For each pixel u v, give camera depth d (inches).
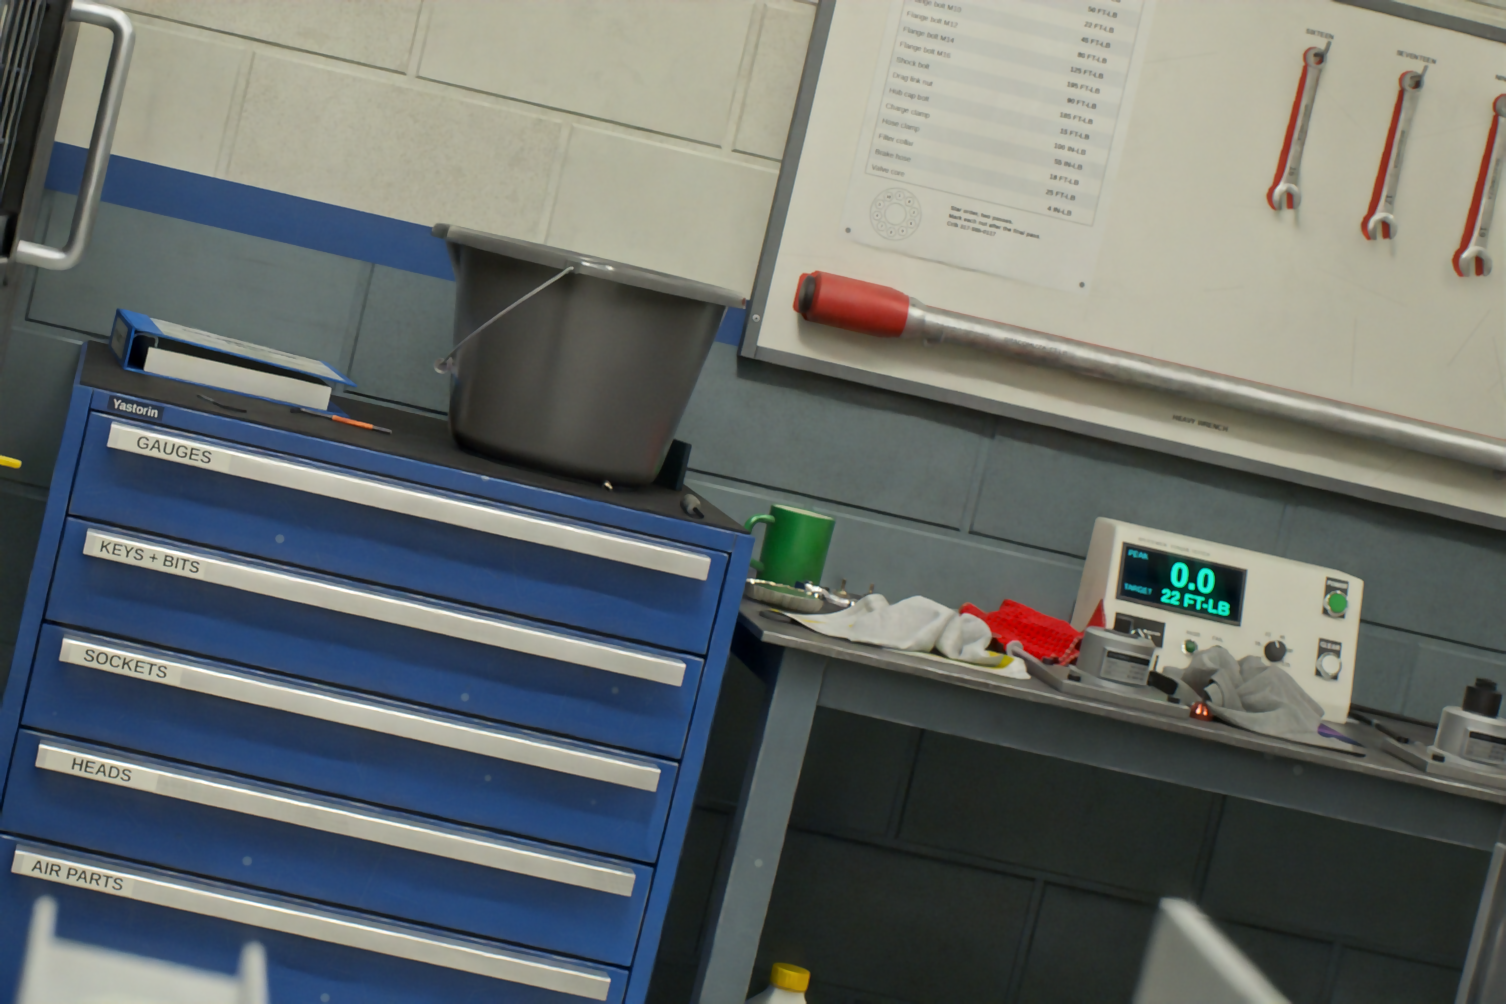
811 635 154.02
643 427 156.39
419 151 175.93
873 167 175.54
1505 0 177.02
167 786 150.01
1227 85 175.88
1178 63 175.76
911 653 155.29
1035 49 175.45
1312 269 176.49
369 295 176.24
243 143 175.67
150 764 151.01
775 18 176.06
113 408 150.43
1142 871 178.86
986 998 178.98
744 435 177.12
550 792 151.83
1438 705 178.84
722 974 153.86
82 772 149.86
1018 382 176.38
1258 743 152.57
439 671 151.42
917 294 176.01
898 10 175.16
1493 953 70.74
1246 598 168.73
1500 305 176.86
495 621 150.41
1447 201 176.50
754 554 177.45
